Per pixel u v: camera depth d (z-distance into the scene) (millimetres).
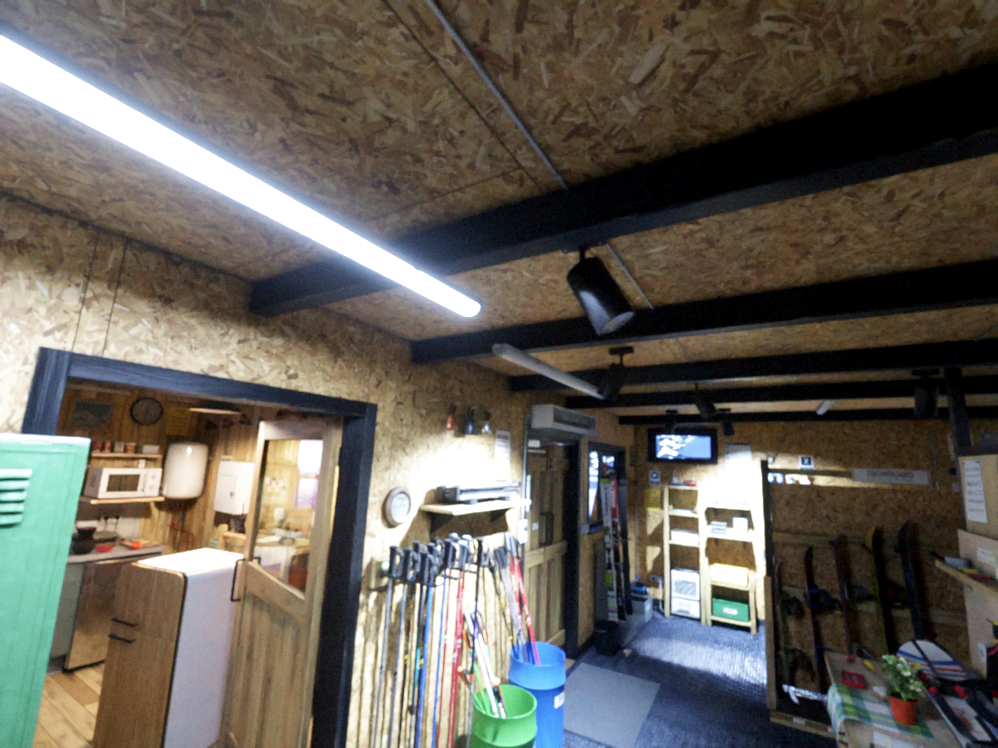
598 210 1006
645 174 963
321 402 1957
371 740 2101
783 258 1383
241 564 2834
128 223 1293
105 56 737
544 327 2098
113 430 4286
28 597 794
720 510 5846
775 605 3852
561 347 2068
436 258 1239
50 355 1206
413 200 1141
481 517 3006
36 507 810
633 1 628
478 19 662
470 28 677
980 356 2103
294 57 735
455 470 2783
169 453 4415
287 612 2252
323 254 1463
